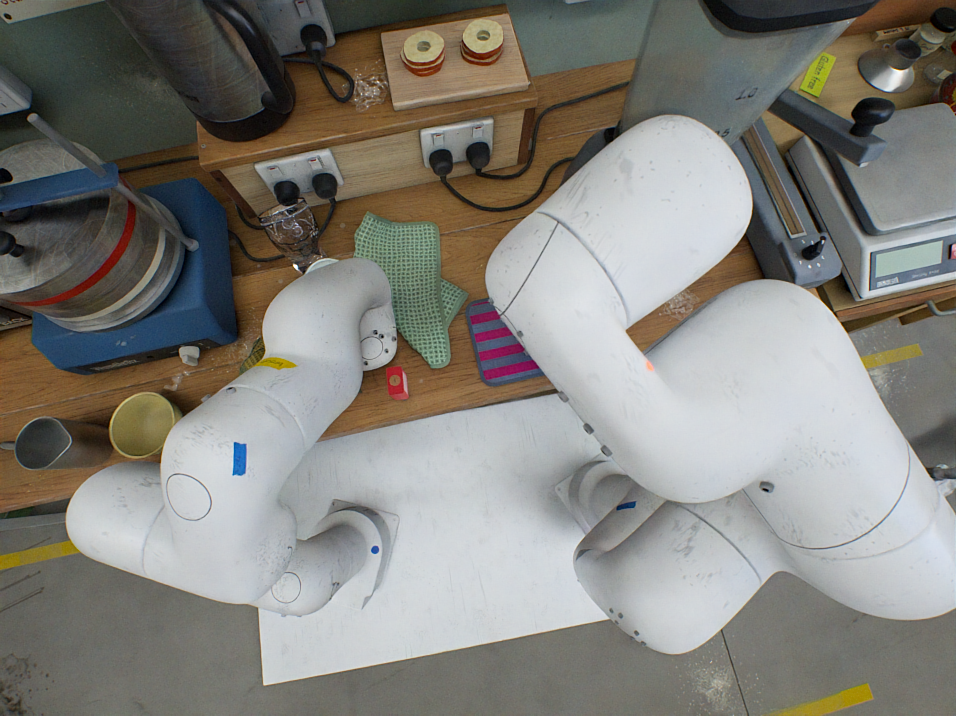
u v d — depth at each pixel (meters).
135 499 0.293
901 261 0.640
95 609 1.359
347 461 0.752
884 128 0.658
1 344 0.658
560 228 0.175
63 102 0.630
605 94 0.766
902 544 0.185
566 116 0.754
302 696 1.296
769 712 1.274
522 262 0.180
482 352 0.645
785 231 0.635
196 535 0.256
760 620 1.337
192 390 0.638
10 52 0.549
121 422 0.595
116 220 0.468
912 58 0.773
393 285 0.664
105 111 0.660
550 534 0.720
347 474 0.747
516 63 0.591
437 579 0.704
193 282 0.572
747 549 0.267
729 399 0.176
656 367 0.197
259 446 0.259
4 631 1.343
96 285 0.478
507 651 1.323
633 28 0.732
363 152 0.625
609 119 0.752
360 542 0.616
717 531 0.276
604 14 0.695
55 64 0.577
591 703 1.286
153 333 0.577
